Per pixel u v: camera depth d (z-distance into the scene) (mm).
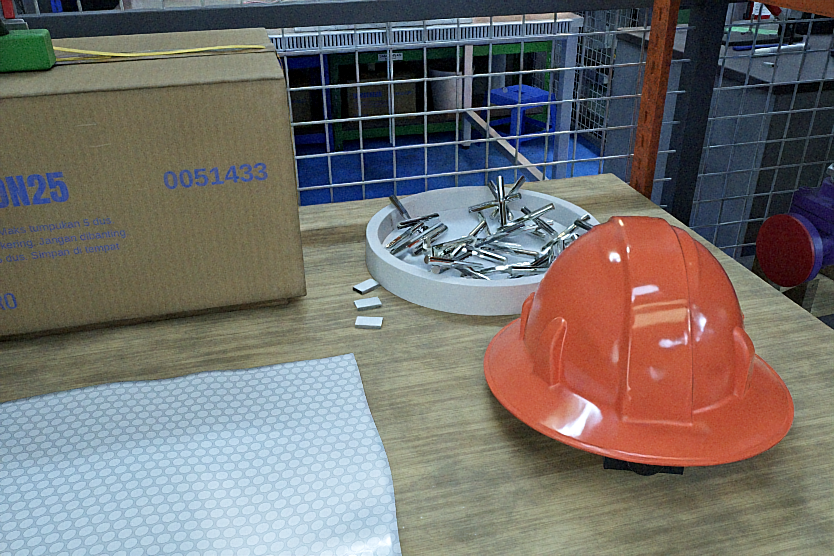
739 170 1279
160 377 704
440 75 4041
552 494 562
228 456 598
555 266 643
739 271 878
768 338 749
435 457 600
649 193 1218
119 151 675
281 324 786
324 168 3720
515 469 586
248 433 624
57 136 656
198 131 685
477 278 831
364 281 859
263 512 545
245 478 577
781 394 613
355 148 3997
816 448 603
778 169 1363
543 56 4524
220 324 788
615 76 1821
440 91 4096
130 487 570
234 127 691
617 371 555
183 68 714
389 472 580
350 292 846
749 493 560
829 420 634
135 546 519
